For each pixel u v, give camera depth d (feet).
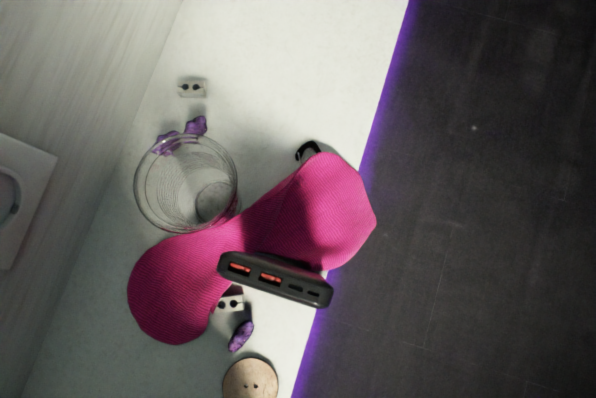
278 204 1.042
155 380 1.060
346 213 1.123
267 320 1.085
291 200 1.123
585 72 4.419
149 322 1.076
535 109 4.347
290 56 1.218
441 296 4.010
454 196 4.185
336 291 4.023
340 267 4.064
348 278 4.045
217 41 1.228
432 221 4.141
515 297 4.006
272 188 1.120
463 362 3.902
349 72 1.209
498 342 3.933
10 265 0.833
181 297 1.072
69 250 1.068
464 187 4.201
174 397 1.053
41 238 0.944
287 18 1.240
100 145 1.060
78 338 1.079
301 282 0.671
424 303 3.999
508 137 4.293
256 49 1.223
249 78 1.206
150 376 1.062
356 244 1.117
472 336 3.943
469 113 4.342
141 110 1.190
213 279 1.054
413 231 4.124
